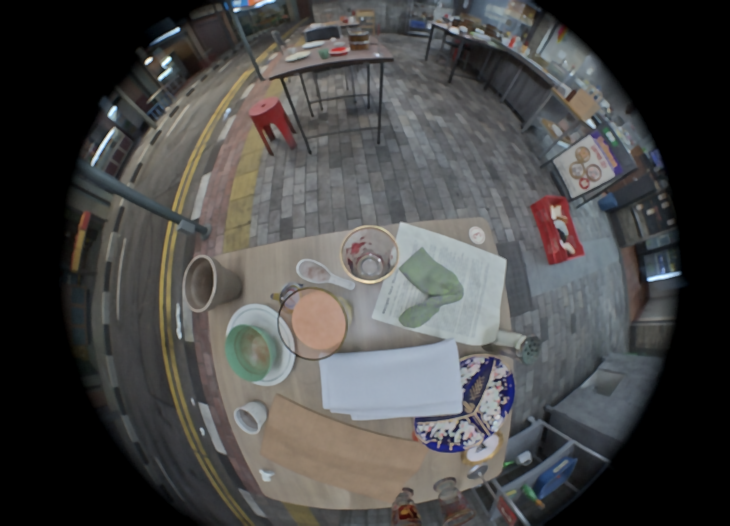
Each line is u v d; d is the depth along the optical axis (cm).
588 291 101.9
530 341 19.3
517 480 34.5
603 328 91.9
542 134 143.3
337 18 183.8
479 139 134.9
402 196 120.2
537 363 93.2
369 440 26.5
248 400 28.5
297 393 29.3
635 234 78.7
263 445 25.5
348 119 140.0
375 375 23.8
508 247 112.2
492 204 119.2
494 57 115.6
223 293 26.8
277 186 124.7
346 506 21.4
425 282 31.6
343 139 133.3
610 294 98.8
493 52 110.5
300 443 25.3
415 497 22.0
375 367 23.9
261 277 34.0
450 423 25.8
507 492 32.2
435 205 118.8
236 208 121.9
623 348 80.2
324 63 56.1
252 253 35.1
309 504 21.1
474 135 136.2
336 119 140.2
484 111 147.6
